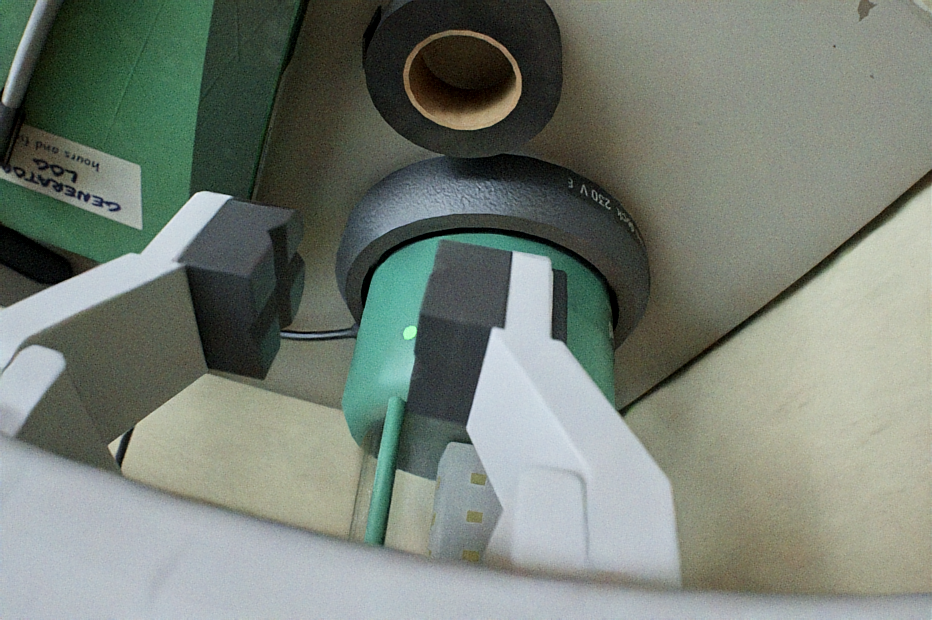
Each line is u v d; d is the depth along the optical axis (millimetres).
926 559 142
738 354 270
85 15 136
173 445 333
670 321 262
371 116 181
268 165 202
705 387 288
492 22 130
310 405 383
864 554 166
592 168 191
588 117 174
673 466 294
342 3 147
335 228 229
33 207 212
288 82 171
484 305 62
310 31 155
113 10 135
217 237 63
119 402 59
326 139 190
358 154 195
